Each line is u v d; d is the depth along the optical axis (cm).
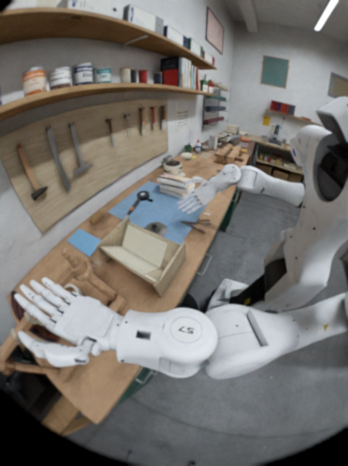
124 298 45.1
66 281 23.3
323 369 49.5
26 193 38.8
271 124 258.2
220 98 196.8
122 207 86.3
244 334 14.1
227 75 226.6
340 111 12.8
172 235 71.8
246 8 98.6
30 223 43.8
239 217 216.6
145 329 12.5
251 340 13.3
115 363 25.6
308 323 16.0
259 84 236.5
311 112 220.5
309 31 119.1
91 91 42.8
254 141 247.2
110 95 65.3
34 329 16.1
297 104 225.9
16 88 20.3
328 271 27.1
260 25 153.8
